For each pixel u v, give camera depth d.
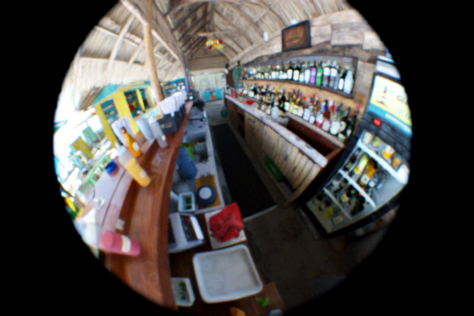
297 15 0.635
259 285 0.157
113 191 0.234
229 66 4.129
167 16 0.673
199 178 0.765
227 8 1.126
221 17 1.433
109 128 1.910
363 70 0.312
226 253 0.328
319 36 0.584
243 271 0.239
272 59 1.581
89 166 0.758
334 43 0.465
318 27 0.508
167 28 0.824
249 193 1.371
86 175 0.570
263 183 1.495
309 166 0.664
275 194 1.309
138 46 0.773
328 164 0.638
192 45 2.665
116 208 0.180
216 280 0.196
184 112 1.072
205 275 0.215
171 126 0.719
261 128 1.420
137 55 0.950
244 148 2.292
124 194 0.241
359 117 0.542
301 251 0.576
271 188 1.404
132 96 3.256
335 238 0.515
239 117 2.205
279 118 1.337
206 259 0.294
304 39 0.765
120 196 0.227
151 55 0.597
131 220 0.191
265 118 1.230
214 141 2.608
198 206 0.566
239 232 0.420
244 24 1.516
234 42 2.402
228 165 1.879
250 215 1.093
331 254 0.372
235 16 1.302
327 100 0.858
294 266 0.450
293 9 0.572
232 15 1.355
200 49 3.580
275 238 0.799
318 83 0.816
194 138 1.485
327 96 0.888
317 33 0.578
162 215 0.250
